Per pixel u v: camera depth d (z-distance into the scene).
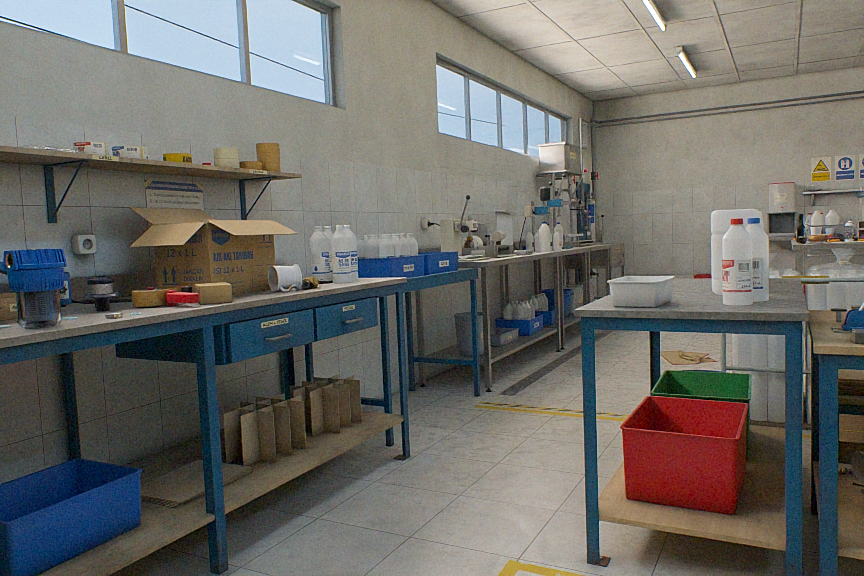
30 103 2.305
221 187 3.084
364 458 3.163
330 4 3.878
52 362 2.372
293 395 2.893
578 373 4.829
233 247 2.478
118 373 2.606
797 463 1.787
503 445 3.271
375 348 4.235
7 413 2.235
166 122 2.811
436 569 2.086
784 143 7.995
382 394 4.307
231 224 2.415
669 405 2.494
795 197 7.989
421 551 2.209
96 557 1.828
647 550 2.152
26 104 2.293
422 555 2.181
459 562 2.124
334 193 3.855
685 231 8.595
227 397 3.114
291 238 3.519
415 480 2.851
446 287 5.122
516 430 3.508
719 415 2.412
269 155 3.125
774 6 5.323
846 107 7.675
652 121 8.521
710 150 8.379
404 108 4.565
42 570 1.750
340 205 3.907
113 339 1.770
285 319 2.353
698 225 8.517
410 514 2.506
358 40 4.075
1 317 1.884
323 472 2.996
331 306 2.592
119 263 2.611
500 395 4.274
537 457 3.077
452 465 3.018
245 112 3.222
